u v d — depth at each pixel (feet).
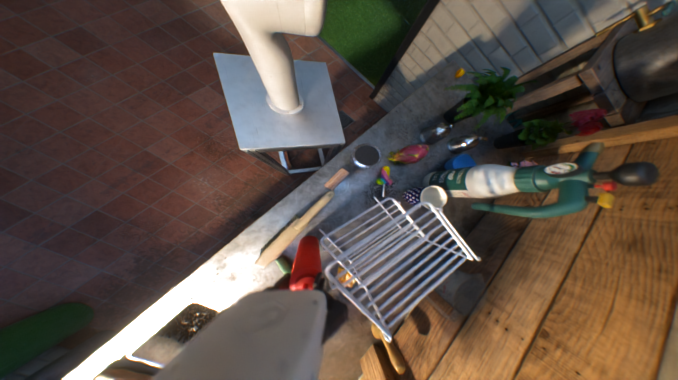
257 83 1.420
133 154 3.110
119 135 3.063
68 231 2.837
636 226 0.945
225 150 3.555
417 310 1.403
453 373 0.971
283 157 3.476
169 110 3.287
